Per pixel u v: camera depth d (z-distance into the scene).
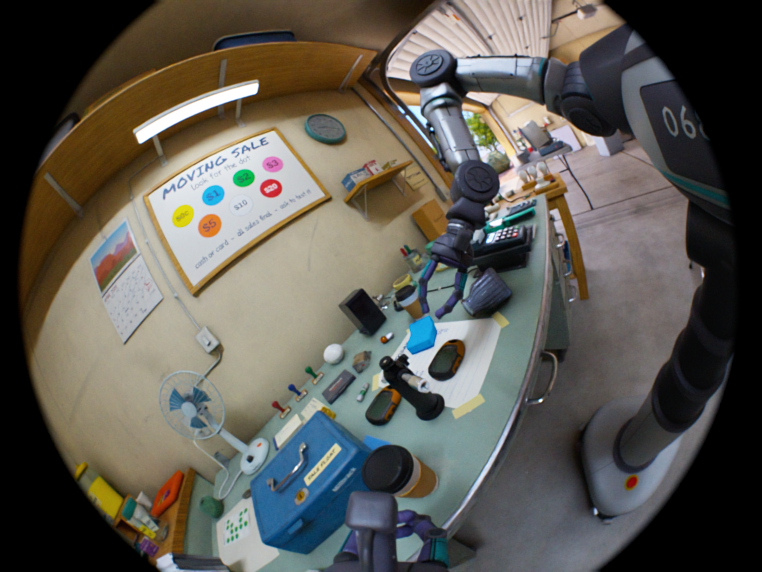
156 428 0.334
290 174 0.812
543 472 0.397
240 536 0.140
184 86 0.301
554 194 0.702
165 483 0.227
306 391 0.632
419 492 0.153
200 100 0.380
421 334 0.486
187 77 0.272
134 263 0.402
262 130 0.737
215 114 0.594
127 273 0.378
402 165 0.987
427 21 0.641
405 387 0.277
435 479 0.178
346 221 0.949
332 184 0.935
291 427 0.485
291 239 0.794
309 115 0.911
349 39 0.949
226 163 0.645
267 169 0.753
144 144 0.355
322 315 0.821
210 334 0.548
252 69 0.489
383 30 0.943
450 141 0.223
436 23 0.673
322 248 0.865
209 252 0.597
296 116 0.864
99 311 0.270
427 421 0.294
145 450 0.253
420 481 0.155
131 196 0.375
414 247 1.164
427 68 0.192
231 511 0.222
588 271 0.968
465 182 0.216
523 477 0.439
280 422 0.556
